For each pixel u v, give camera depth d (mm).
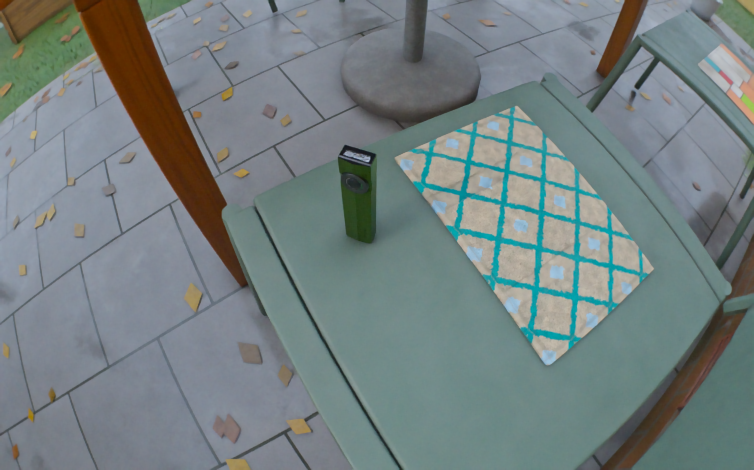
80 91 1181
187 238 879
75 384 695
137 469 620
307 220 415
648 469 219
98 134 1058
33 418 635
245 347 761
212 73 1163
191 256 858
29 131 1100
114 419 668
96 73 1227
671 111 1131
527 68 1177
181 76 1166
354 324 363
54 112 1137
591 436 305
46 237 878
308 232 408
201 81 1146
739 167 1026
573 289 373
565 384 332
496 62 1184
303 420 694
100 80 1200
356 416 323
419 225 412
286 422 695
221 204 600
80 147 1035
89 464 607
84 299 797
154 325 777
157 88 384
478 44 1230
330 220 415
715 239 879
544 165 447
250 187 946
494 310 369
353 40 1227
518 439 309
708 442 185
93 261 846
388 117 1046
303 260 393
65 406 665
